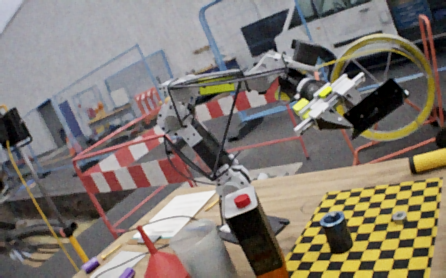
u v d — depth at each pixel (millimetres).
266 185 1254
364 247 728
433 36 4917
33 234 7146
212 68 10173
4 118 1506
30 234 7183
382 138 2969
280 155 4103
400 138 3168
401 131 2897
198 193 1436
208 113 4073
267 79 815
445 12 4910
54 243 6140
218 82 812
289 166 3701
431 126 3090
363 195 922
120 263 1115
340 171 1113
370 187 943
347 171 1092
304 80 801
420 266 596
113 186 2902
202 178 4471
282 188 1180
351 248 743
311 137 4224
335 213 759
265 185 1258
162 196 4448
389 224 759
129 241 1262
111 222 4297
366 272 654
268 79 817
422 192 806
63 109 16504
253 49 8948
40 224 7338
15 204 9427
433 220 694
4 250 7061
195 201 1370
